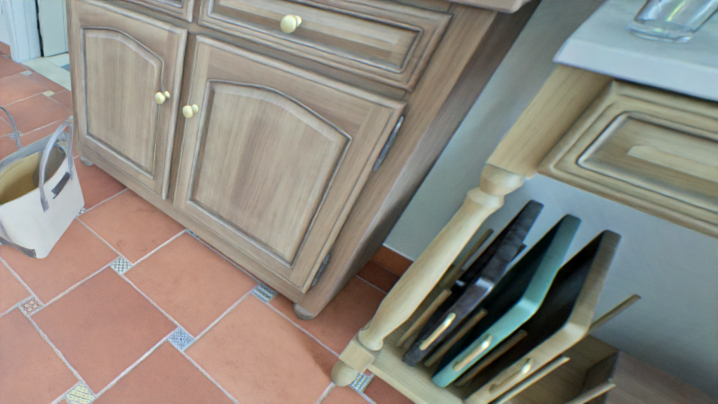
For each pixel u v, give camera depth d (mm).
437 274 743
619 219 889
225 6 919
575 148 520
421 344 846
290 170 968
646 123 473
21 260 1377
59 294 1273
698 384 910
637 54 447
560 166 538
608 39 476
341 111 818
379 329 881
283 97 906
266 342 1151
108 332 1175
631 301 822
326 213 945
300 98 870
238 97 987
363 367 951
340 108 816
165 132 1238
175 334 1170
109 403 1028
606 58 464
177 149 1262
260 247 1153
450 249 705
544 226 990
